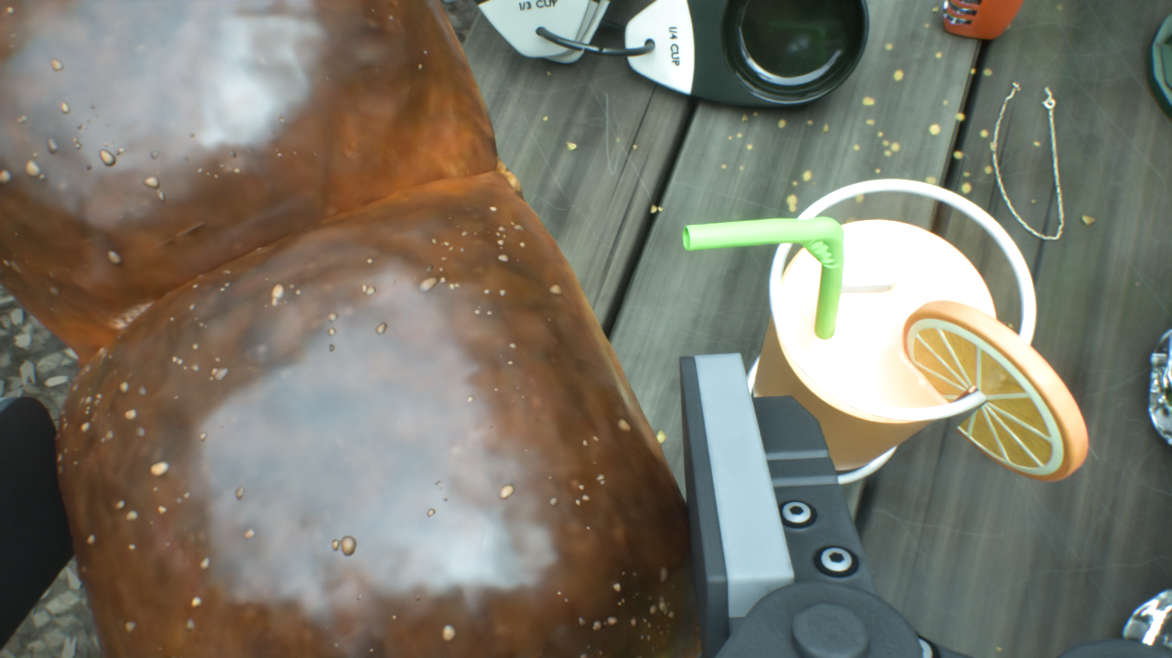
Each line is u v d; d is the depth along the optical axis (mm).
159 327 99
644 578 94
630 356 378
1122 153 395
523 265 103
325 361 91
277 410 89
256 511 87
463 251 100
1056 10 423
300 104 103
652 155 410
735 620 70
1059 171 394
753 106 415
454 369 91
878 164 401
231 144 100
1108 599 333
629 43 411
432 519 86
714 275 388
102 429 97
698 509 76
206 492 88
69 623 1084
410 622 84
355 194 109
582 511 90
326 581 85
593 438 95
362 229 102
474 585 85
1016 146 400
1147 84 406
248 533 87
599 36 435
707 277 388
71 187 99
